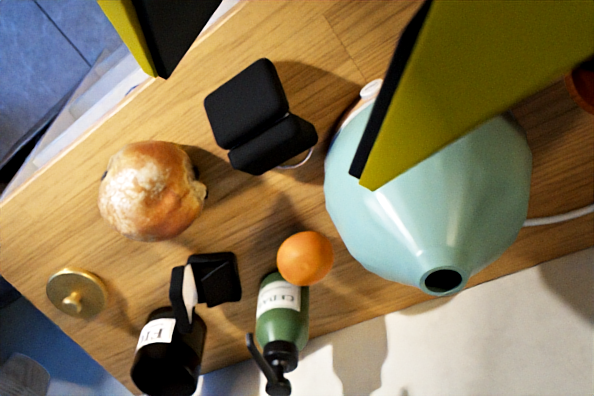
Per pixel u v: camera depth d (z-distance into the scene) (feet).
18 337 4.428
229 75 1.471
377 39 1.310
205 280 1.836
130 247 1.984
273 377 1.553
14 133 4.220
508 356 1.460
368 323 1.884
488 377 1.461
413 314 1.773
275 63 1.416
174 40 0.259
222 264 1.860
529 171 1.144
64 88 3.840
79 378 3.172
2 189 4.080
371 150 0.211
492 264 1.608
